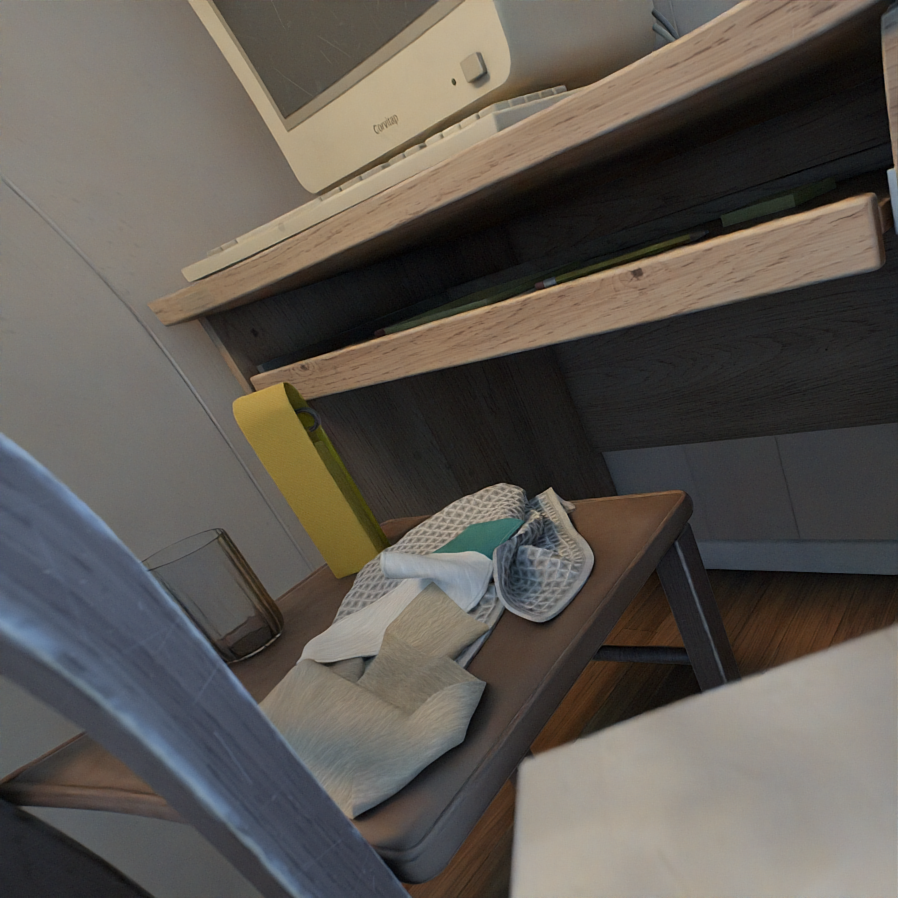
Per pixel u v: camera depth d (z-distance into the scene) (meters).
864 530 1.136
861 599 1.116
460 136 0.437
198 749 0.236
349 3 0.580
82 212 0.709
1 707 0.664
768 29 0.311
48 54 0.718
